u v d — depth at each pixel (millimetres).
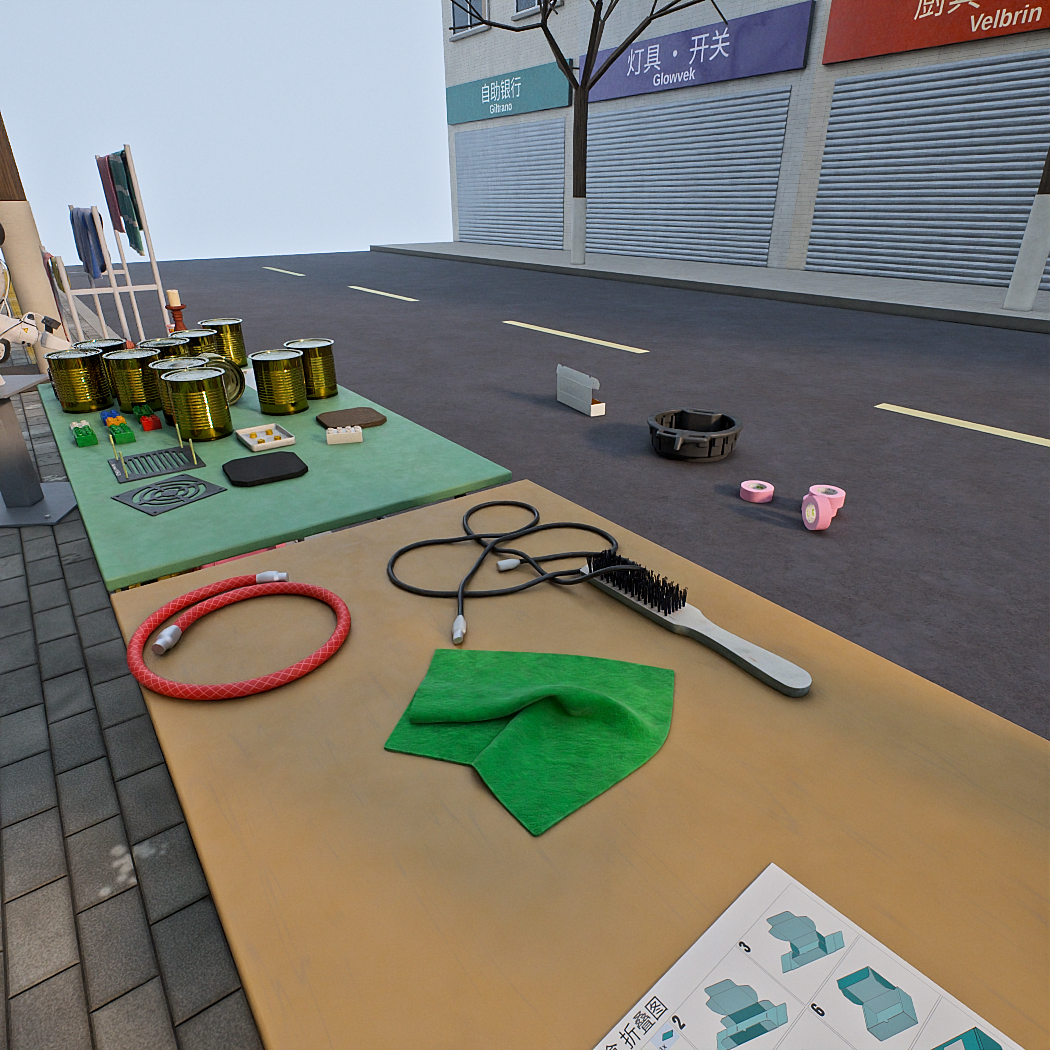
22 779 1503
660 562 846
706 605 756
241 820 498
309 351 1492
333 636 683
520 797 512
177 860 1316
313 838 483
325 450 1230
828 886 447
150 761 1549
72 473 1133
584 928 423
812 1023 373
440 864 464
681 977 395
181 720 594
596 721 584
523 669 651
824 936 416
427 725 583
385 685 635
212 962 1140
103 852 1334
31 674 1836
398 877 455
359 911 434
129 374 1409
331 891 446
